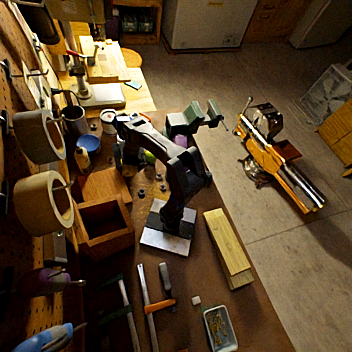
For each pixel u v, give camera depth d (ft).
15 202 1.100
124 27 9.474
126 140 2.190
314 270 6.108
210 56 10.643
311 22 11.314
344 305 5.821
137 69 5.515
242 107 9.129
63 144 1.650
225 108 8.921
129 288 2.552
